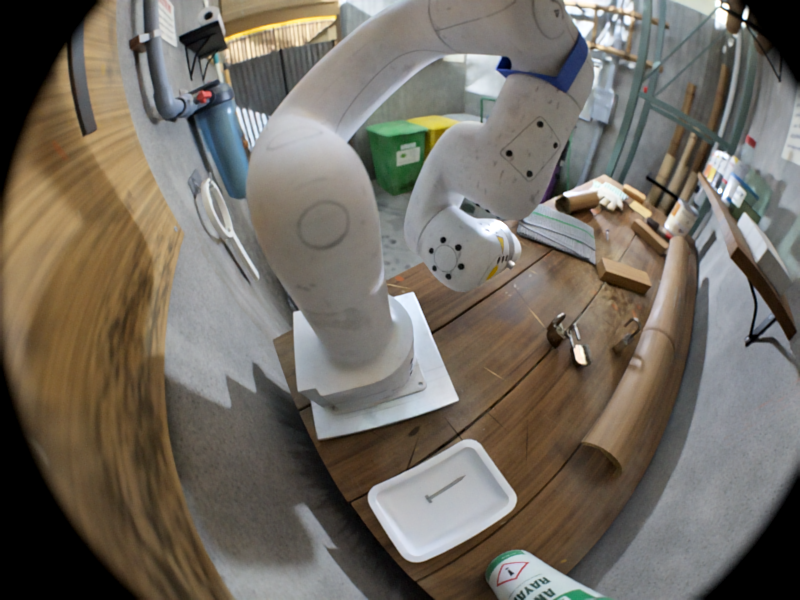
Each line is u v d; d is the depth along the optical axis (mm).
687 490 85
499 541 163
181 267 211
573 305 391
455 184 228
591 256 471
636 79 522
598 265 445
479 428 267
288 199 96
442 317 380
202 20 179
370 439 258
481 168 195
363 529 257
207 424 137
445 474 226
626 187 742
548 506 185
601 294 406
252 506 115
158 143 176
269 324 551
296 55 1876
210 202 323
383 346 234
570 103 143
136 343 84
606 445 183
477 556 151
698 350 276
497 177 190
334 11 2311
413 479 218
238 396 224
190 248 252
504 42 102
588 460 217
